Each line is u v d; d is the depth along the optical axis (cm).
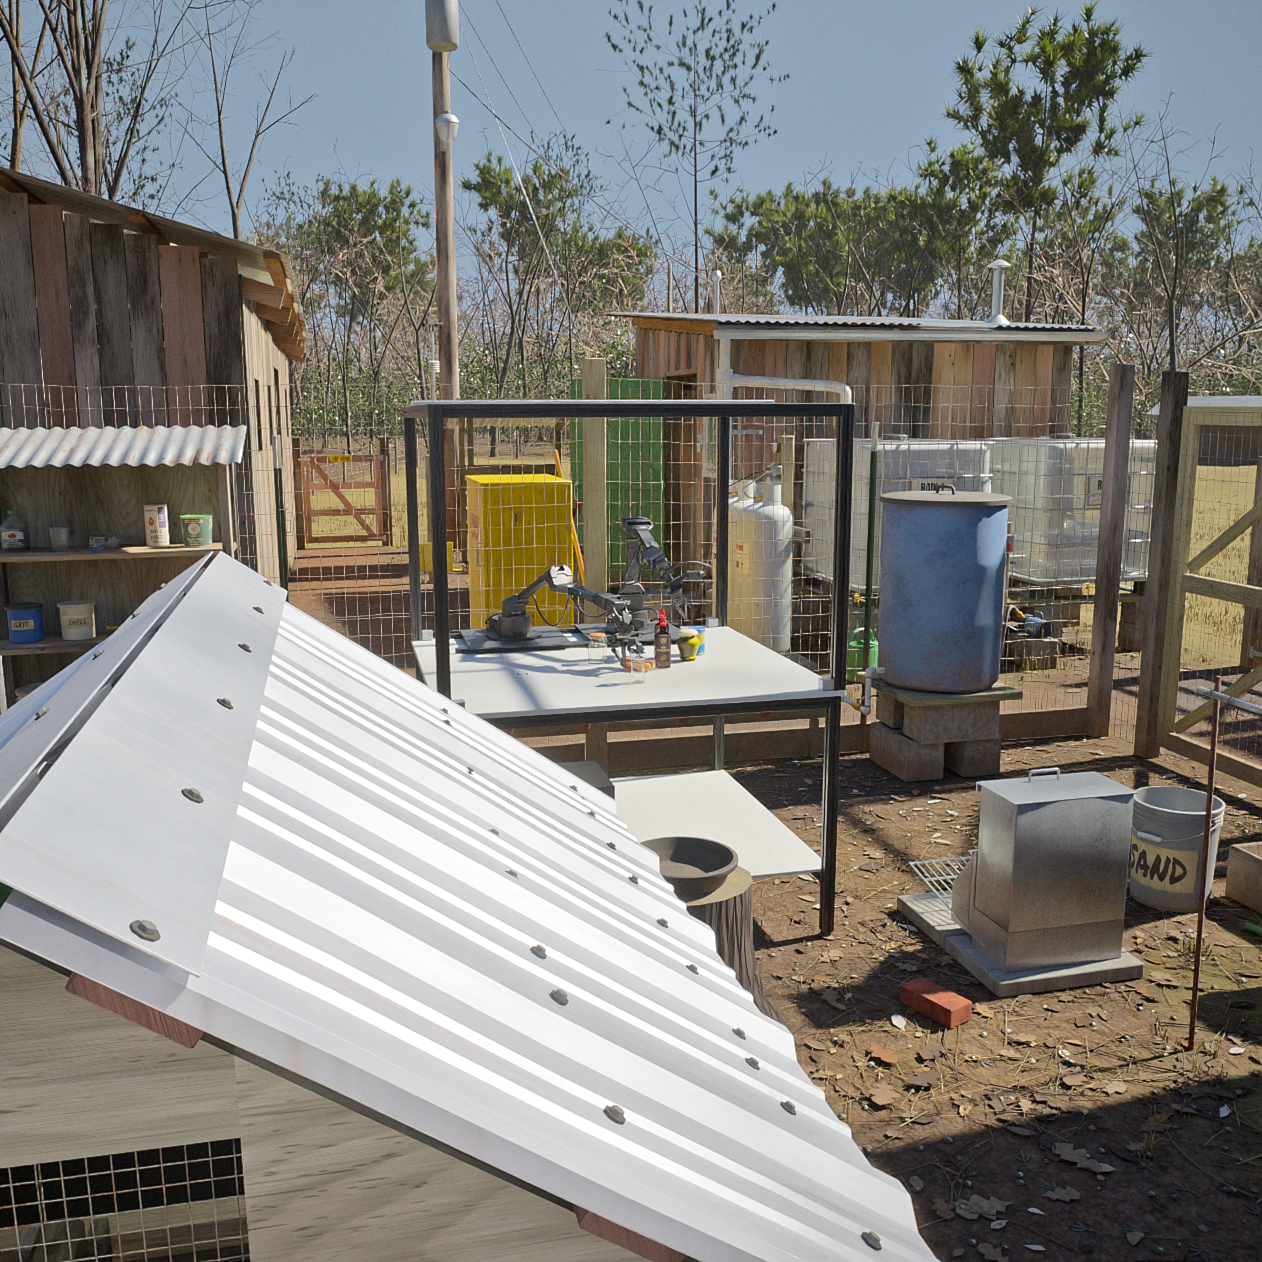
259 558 755.1
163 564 508.8
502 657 428.9
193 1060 61.1
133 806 71.2
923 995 340.4
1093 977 357.0
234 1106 62.1
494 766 162.4
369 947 79.4
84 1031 59.5
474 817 131.9
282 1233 64.0
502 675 399.5
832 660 376.2
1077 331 931.3
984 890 365.0
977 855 371.9
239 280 708.2
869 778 563.0
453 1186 65.9
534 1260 68.0
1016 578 859.8
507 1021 82.7
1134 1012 341.5
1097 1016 339.3
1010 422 957.2
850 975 364.9
